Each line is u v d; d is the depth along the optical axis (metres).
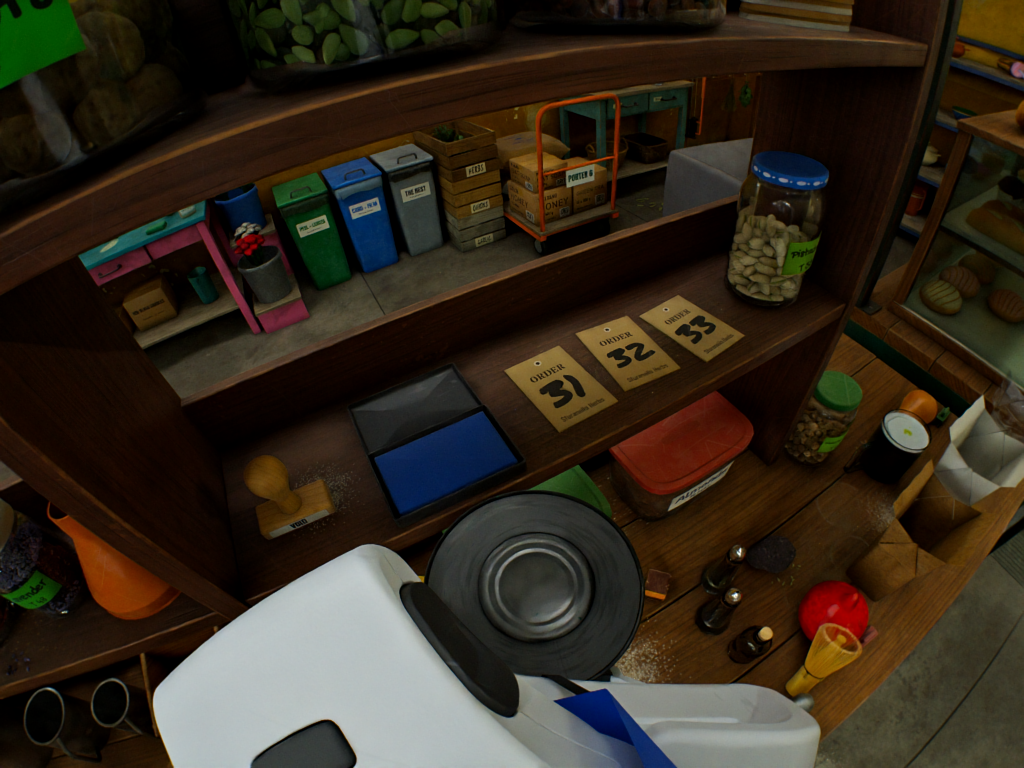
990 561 1.198
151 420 0.310
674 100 2.913
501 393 0.448
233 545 0.355
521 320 0.506
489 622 0.370
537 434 0.410
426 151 2.727
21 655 0.272
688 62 0.209
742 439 0.638
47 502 0.357
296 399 0.434
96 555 0.285
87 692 0.528
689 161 2.001
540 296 0.497
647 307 0.517
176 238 2.060
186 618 0.307
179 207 0.153
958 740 0.839
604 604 0.311
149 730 0.489
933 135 2.373
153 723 0.445
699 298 0.520
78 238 0.139
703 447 0.640
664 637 0.568
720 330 0.477
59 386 0.208
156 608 0.310
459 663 0.073
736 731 0.109
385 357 0.454
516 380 0.456
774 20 0.286
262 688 0.071
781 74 0.431
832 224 0.467
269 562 0.341
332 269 2.766
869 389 0.819
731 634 0.556
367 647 0.072
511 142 2.856
